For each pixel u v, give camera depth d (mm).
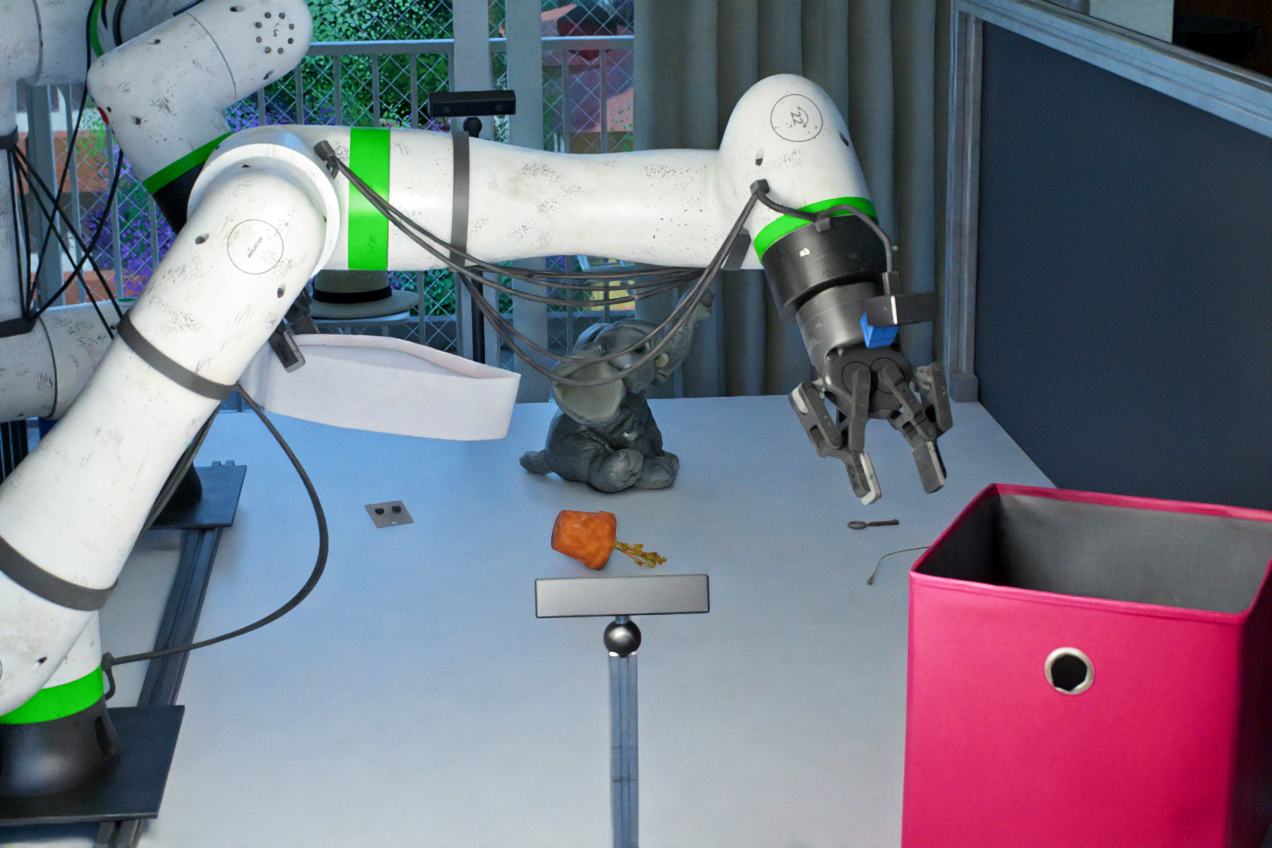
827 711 2312
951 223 3432
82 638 2056
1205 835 1817
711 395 4117
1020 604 1823
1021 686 1844
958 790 1890
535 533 2875
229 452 3241
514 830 2055
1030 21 2972
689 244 2009
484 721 2296
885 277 1804
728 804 2103
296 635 2535
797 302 1873
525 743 2242
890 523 2890
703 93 3974
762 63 3979
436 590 2674
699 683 2388
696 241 2008
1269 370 2240
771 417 3392
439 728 2280
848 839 2030
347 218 1957
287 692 2375
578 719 2299
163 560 2787
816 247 1854
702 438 3286
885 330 1836
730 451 3221
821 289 1859
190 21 2295
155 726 2197
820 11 3955
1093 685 1820
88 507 1821
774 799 2112
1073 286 2928
